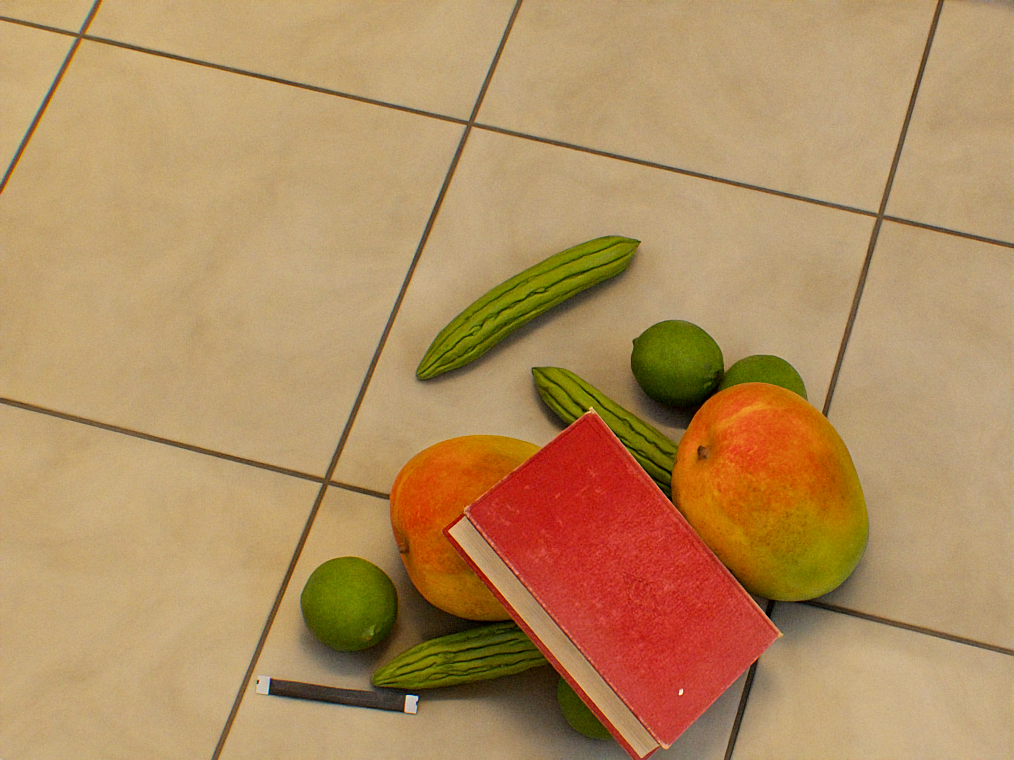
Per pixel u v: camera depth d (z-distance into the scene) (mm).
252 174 1703
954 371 1617
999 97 1740
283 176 1703
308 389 1609
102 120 1729
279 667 1502
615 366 1619
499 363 1620
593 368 1618
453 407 1602
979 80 1748
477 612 1451
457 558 1426
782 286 1653
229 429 1593
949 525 1555
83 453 1584
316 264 1663
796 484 1428
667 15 1780
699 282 1655
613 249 1632
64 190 1696
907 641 1511
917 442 1588
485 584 1385
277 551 1545
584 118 1730
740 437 1434
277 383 1612
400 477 1470
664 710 1371
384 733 1479
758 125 1726
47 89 1744
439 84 1746
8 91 1743
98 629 1516
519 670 1468
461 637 1477
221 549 1546
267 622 1520
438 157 1711
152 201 1691
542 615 1378
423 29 1773
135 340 1630
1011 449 1585
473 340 1596
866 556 1543
